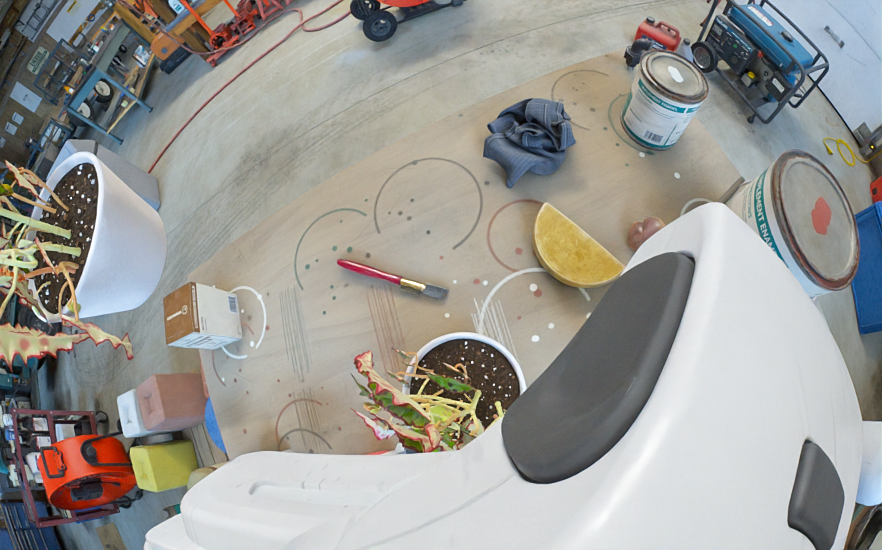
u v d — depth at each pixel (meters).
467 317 0.427
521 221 0.445
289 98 1.701
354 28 1.779
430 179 0.491
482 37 1.517
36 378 1.420
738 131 1.093
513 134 0.442
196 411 1.057
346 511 0.076
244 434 0.448
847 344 0.713
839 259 0.168
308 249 0.506
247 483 0.089
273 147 1.608
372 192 0.507
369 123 1.493
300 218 0.525
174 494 1.212
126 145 2.280
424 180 0.493
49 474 0.583
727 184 0.388
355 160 1.448
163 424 0.922
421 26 1.642
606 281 0.373
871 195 0.771
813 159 0.195
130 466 1.120
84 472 0.774
